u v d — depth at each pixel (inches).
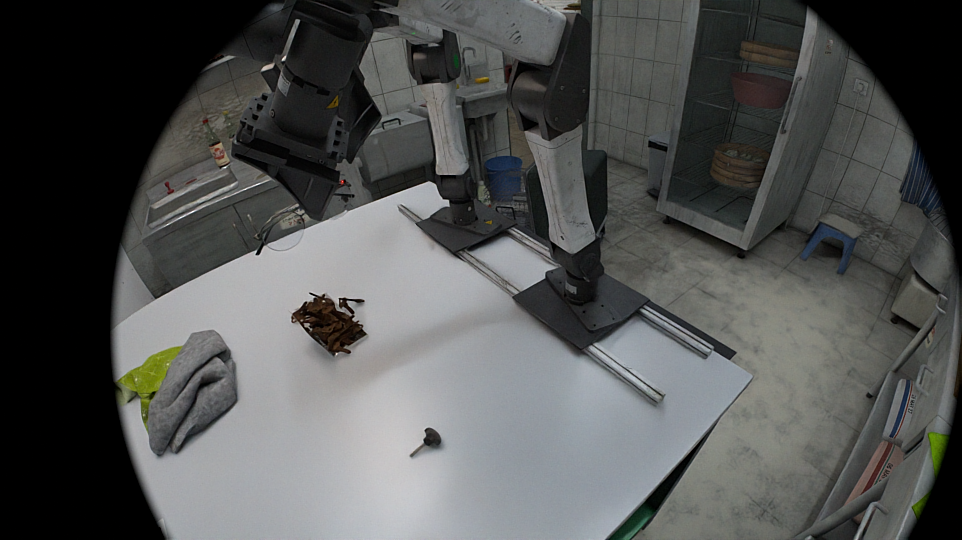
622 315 27.40
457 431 22.24
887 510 22.12
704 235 97.80
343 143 14.20
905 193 71.55
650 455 20.72
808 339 70.06
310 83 11.20
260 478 20.14
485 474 20.29
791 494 49.35
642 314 28.12
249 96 66.00
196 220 54.16
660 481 19.65
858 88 68.68
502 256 35.25
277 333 28.88
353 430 22.45
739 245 85.60
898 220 77.43
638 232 99.65
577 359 25.90
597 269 25.07
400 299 31.25
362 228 40.31
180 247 54.24
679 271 86.83
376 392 24.47
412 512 18.88
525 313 29.46
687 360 25.48
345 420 22.97
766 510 48.13
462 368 25.69
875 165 75.91
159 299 33.29
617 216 106.17
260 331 29.13
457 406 23.50
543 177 20.25
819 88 64.04
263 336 28.69
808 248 87.29
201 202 54.51
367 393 24.43
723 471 52.57
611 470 20.20
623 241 96.72
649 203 111.34
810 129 72.24
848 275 84.42
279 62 66.11
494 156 115.31
